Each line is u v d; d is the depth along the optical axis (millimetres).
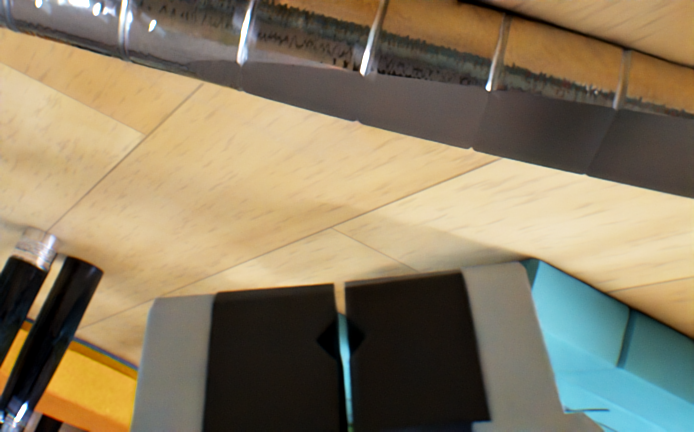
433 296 86
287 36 126
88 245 321
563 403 234
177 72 132
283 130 189
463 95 127
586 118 127
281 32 126
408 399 77
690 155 129
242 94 182
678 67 127
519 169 169
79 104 215
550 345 200
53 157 254
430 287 86
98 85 202
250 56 127
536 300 196
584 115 126
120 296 372
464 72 125
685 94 125
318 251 245
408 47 126
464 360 80
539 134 131
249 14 127
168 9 127
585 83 125
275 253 259
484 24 128
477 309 84
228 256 276
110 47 131
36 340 328
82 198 277
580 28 129
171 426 76
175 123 205
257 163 209
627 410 221
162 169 233
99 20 129
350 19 126
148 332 84
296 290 88
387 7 128
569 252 192
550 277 199
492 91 125
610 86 125
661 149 129
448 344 81
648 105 124
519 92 125
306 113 179
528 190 175
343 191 205
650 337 203
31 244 322
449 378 78
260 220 240
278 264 266
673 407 207
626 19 124
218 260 283
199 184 233
